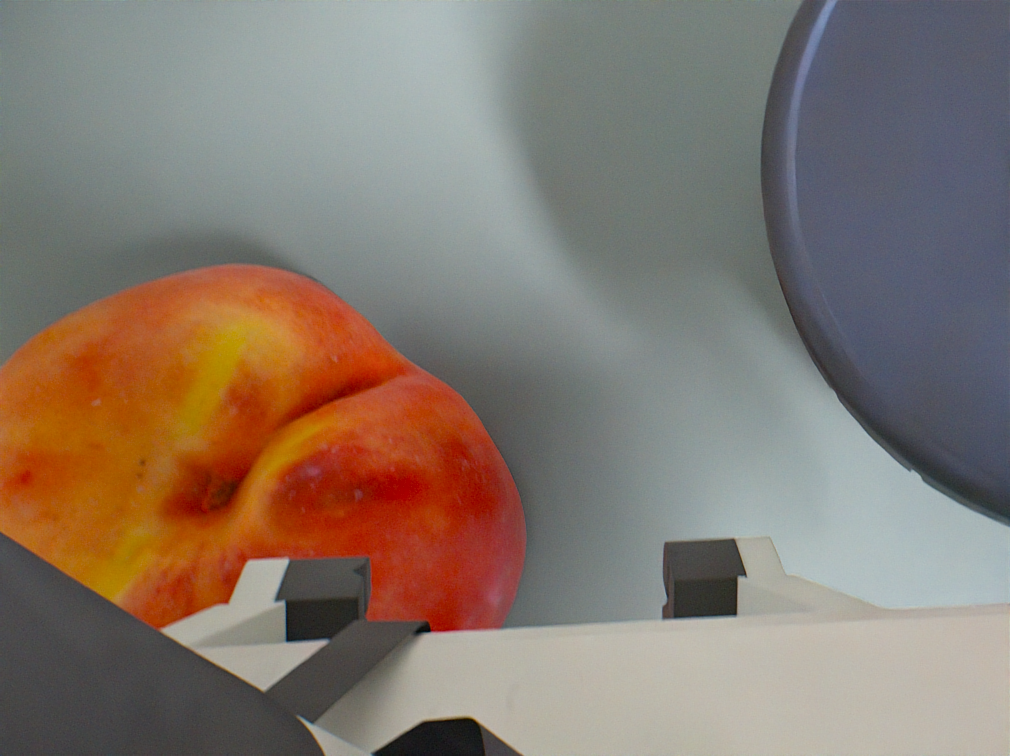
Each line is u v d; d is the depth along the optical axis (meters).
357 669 0.159
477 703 0.164
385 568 0.287
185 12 0.380
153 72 0.378
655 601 0.358
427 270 0.370
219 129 0.376
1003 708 0.167
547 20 0.380
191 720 0.070
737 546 0.231
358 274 0.370
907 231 0.241
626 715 0.162
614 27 0.380
